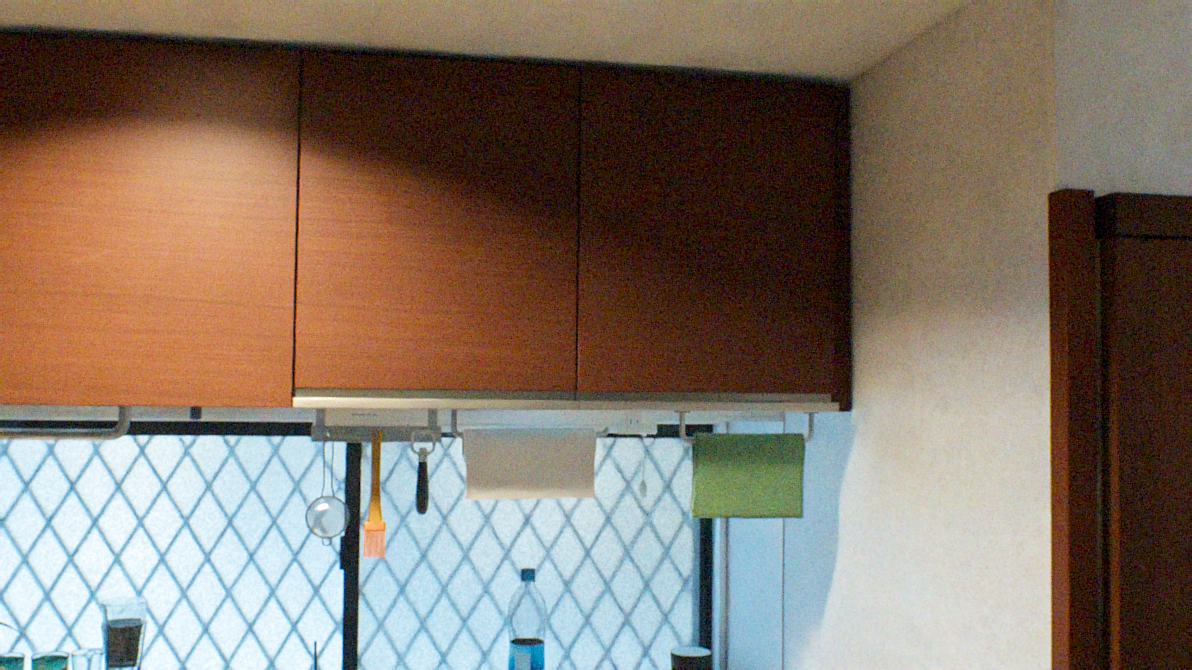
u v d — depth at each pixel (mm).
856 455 1853
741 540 2439
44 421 2372
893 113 1738
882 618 1741
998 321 1424
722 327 1817
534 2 1534
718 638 2533
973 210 1491
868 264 1820
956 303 1532
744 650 2402
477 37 1691
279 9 1571
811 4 1529
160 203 1664
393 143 1732
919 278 1642
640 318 1792
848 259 1884
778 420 2189
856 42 1693
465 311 1741
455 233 1743
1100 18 1325
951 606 1528
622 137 1800
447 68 1753
